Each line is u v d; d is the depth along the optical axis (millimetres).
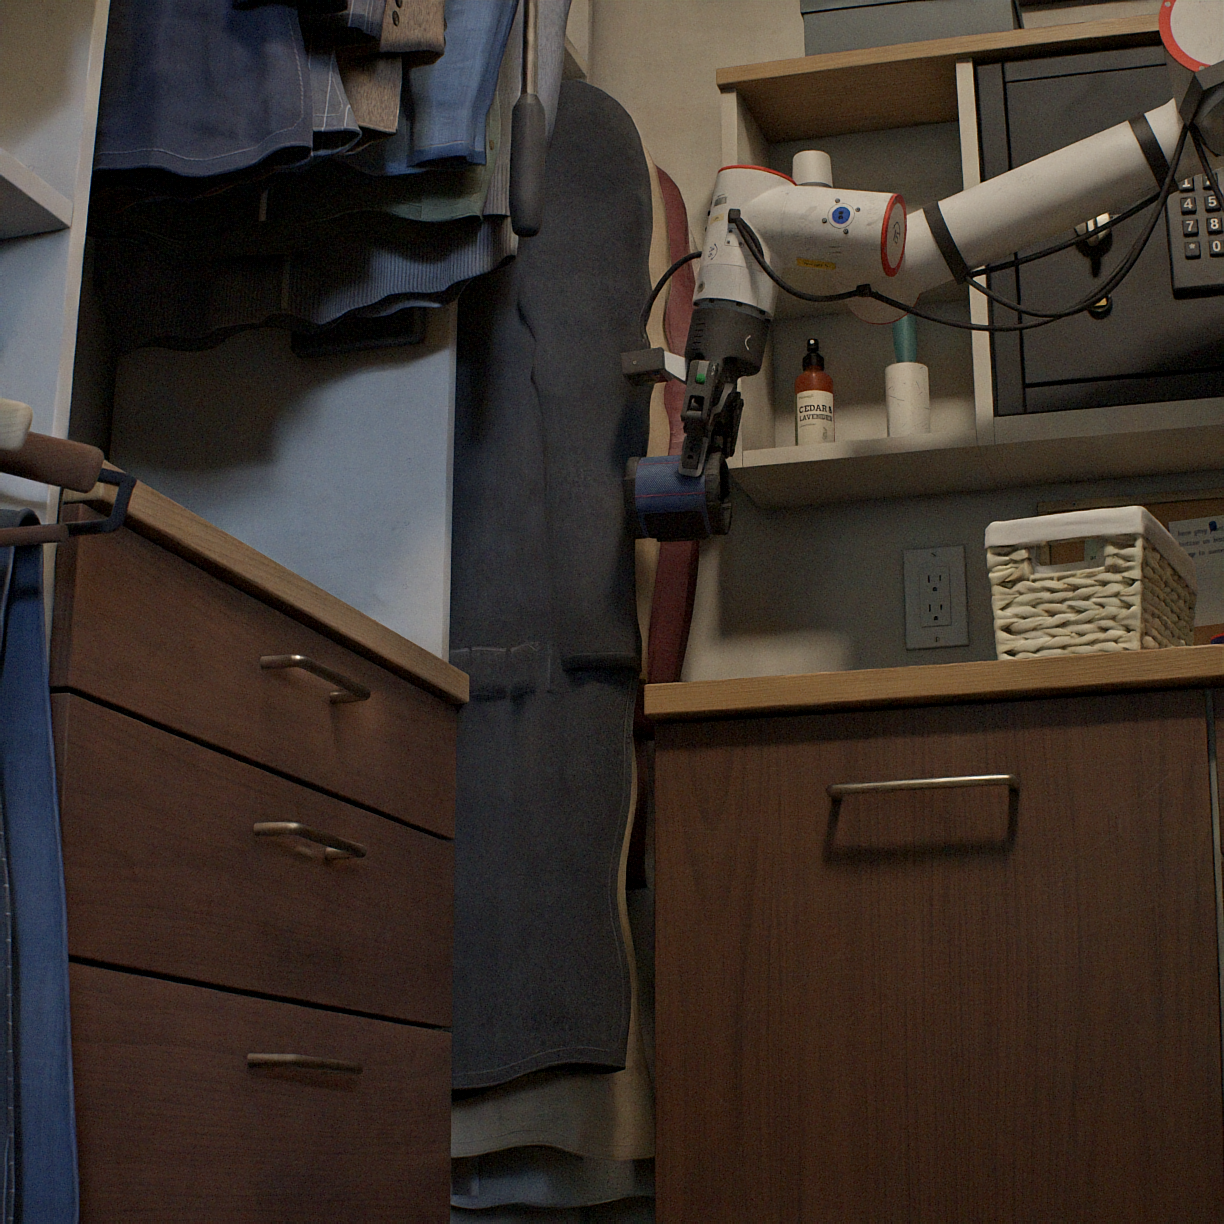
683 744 2045
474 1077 2043
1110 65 2386
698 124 2690
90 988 1422
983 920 1922
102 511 1499
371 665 1909
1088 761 1929
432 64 1946
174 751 1561
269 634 1723
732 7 2718
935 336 2530
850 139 2624
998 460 2366
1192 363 2272
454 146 1921
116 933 1461
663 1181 1948
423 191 2000
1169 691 1923
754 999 1966
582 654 2121
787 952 1967
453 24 1948
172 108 1620
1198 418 2255
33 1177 1275
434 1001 1981
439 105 1936
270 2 1632
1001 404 2328
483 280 2259
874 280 2129
